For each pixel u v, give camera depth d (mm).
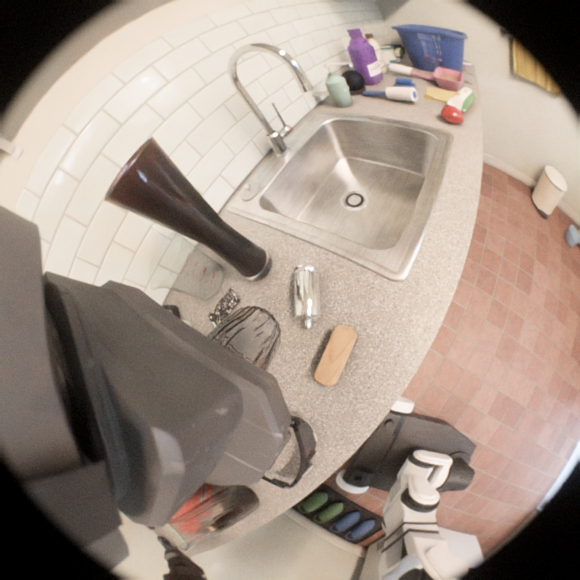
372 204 580
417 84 464
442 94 393
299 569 348
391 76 542
